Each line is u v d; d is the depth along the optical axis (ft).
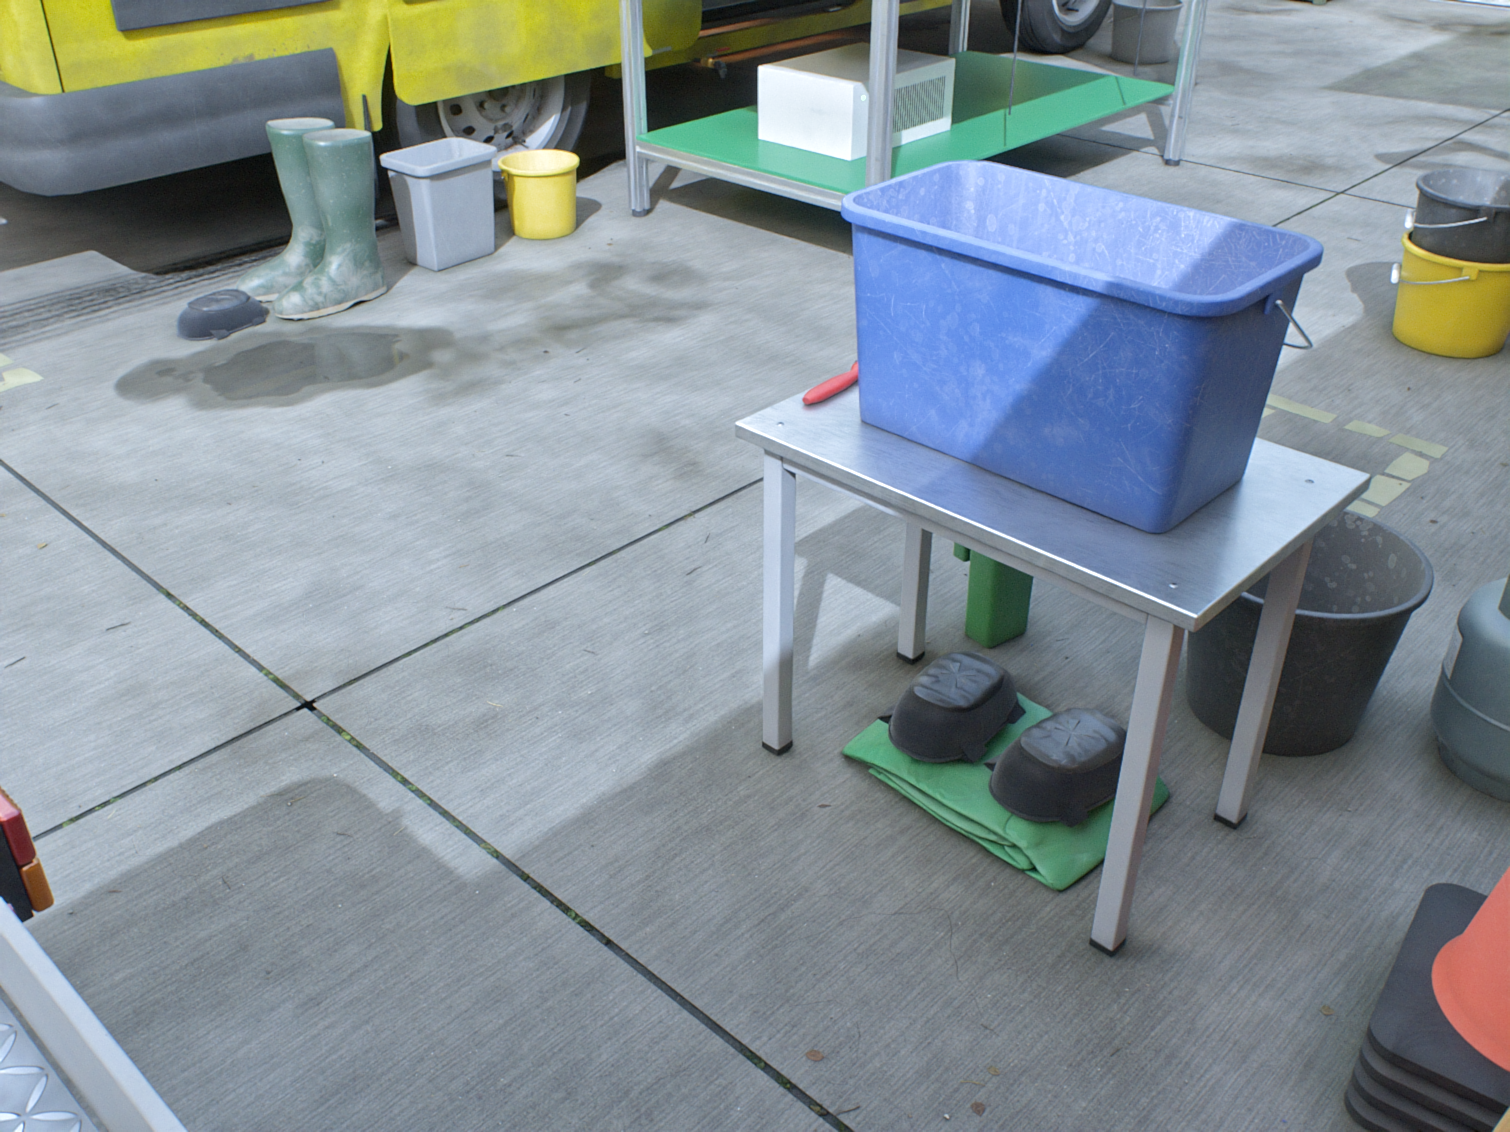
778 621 5.939
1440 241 9.875
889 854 5.777
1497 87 17.503
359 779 6.193
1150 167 14.481
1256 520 4.849
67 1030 2.950
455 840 5.858
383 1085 4.811
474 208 11.848
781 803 6.049
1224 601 4.460
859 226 5.071
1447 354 10.188
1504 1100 4.273
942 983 5.189
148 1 10.194
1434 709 6.211
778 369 10.053
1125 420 4.622
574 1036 4.987
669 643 7.094
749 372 10.009
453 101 12.611
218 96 10.826
